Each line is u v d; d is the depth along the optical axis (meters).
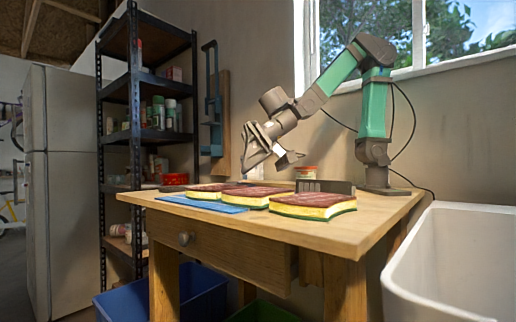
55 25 3.283
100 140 1.557
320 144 0.945
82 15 2.652
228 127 1.286
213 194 0.511
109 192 1.455
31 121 1.401
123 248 1.372
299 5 1.047
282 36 1.058
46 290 1.423
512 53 0.581
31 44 3.460
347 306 0.335
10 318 1.528
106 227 1.665
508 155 0.601
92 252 1.601
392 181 0.777
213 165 1.345
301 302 1.018
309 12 1.069
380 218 0.357
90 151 1.595
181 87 1.409
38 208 1.397
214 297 1.085
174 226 0.573
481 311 0.483
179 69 1.448
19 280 2.037
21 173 3.420
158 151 1.869
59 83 1.473
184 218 0.542
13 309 1.624
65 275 1.491
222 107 1.283
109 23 1.416
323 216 0.341
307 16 1.068
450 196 0.679
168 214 0.592
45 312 1.419
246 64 1.210
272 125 0.618
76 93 1.538
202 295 1.022
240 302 1.065
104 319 0.882
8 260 2.476
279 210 0.390
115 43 1.538
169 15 1.716
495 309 0.470
